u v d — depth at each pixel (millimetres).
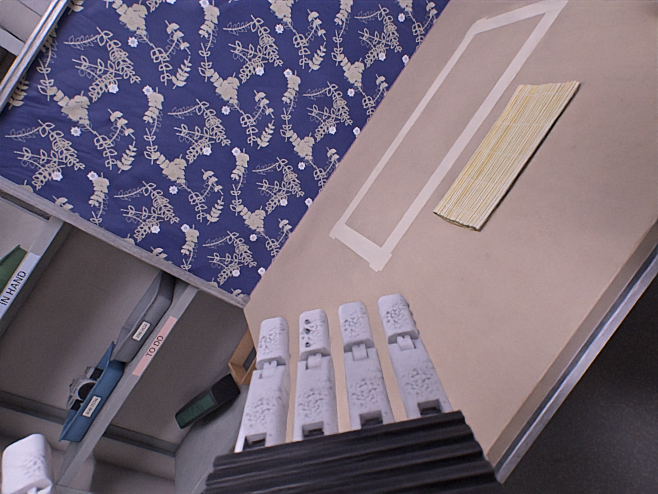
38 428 1418
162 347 1496
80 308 1365
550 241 470
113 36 886
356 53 1069
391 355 169
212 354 1571
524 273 476
